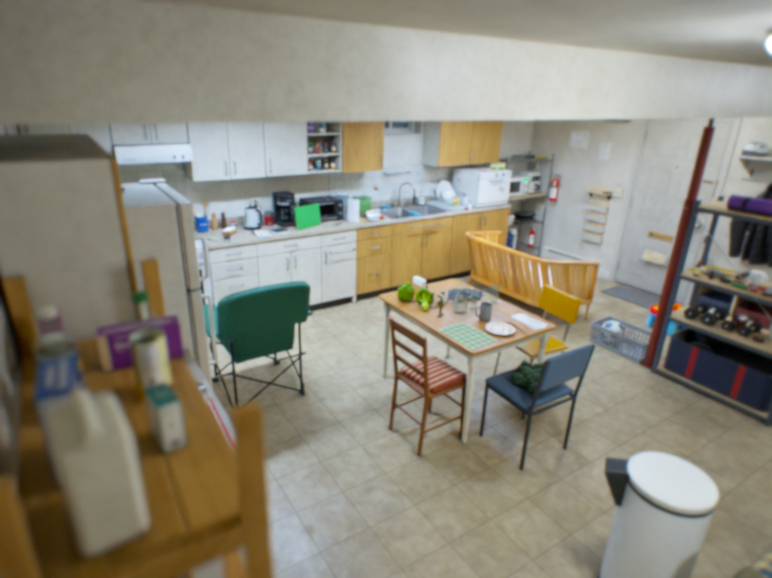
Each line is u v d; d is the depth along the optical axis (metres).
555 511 2.856
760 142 4.886
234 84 1.356
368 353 4.555
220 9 1.280
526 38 1.773
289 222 5.195
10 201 1.277
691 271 4.039
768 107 3.053
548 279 4.960
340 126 5.184
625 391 4.050
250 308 3.336
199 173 4.558
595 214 6.529
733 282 3.813
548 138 6.943
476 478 3.091
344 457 3.244
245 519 0.843
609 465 2.263
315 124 5.347
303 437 3.424
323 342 4.739
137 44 1.208
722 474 3.169
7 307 1.409
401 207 6.175
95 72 1.181
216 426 1.093
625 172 6.094
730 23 1.337
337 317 5.276
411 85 1.654
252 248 4.752
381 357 4.491
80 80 1.170
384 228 5.527
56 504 0.879
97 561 0.775
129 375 1.281
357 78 1.543
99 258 1.431
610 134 6.170
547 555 2.580
